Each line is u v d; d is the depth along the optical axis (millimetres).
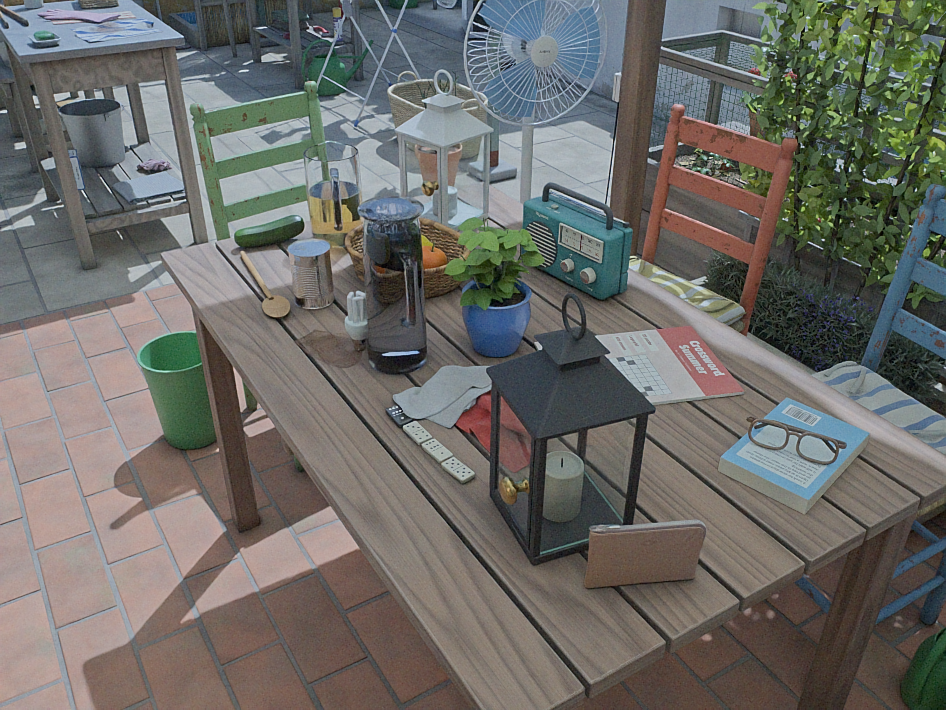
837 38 2160
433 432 1295
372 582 2020
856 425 1316
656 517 1143
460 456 1248
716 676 1812
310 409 1341
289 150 2355
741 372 1437
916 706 1727
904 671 1822
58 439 2465
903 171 2075
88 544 2119
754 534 1118
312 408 1344
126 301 3149
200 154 2196
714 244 2186
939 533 2170
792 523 1135
